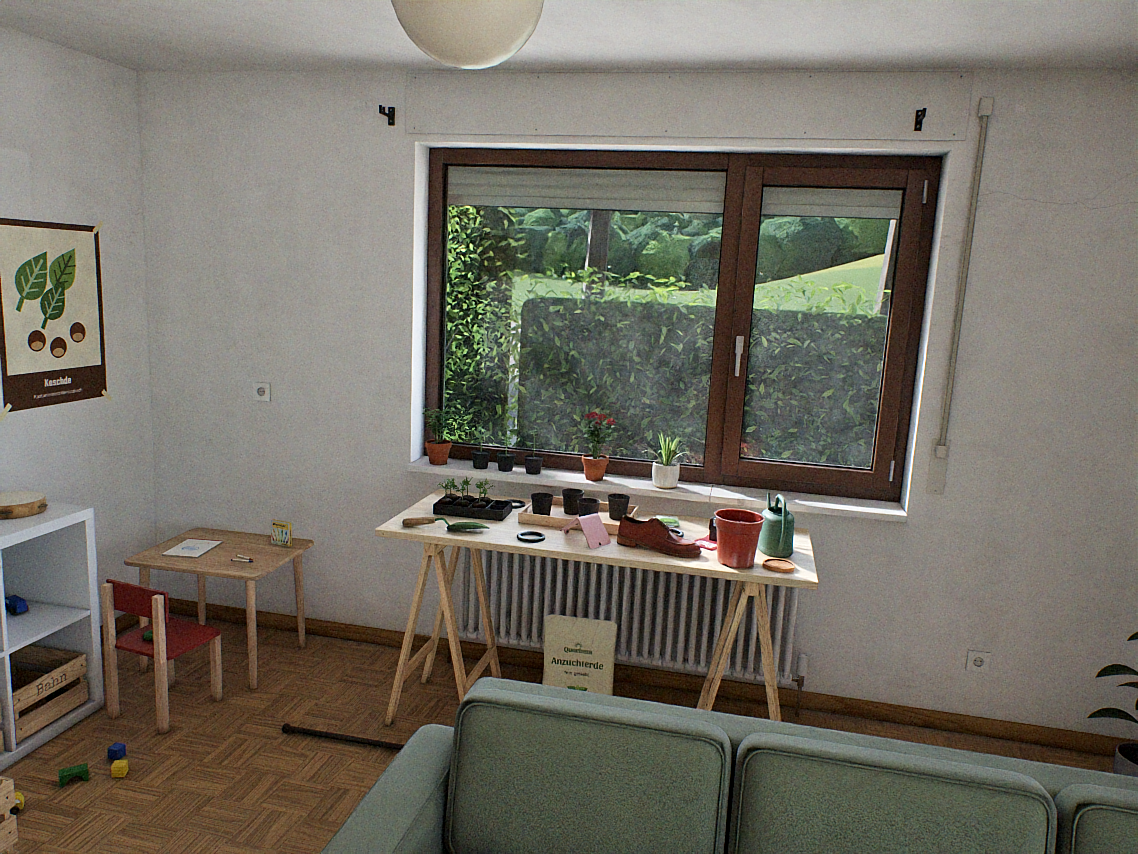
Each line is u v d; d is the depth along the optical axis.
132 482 3.741
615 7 2.408
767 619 3.048
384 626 3.733
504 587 3.437
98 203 3.414
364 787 2.716
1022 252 2.921
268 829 2.492
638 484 3.377
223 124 3.507
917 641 3.223
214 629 3.174
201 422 3.769
